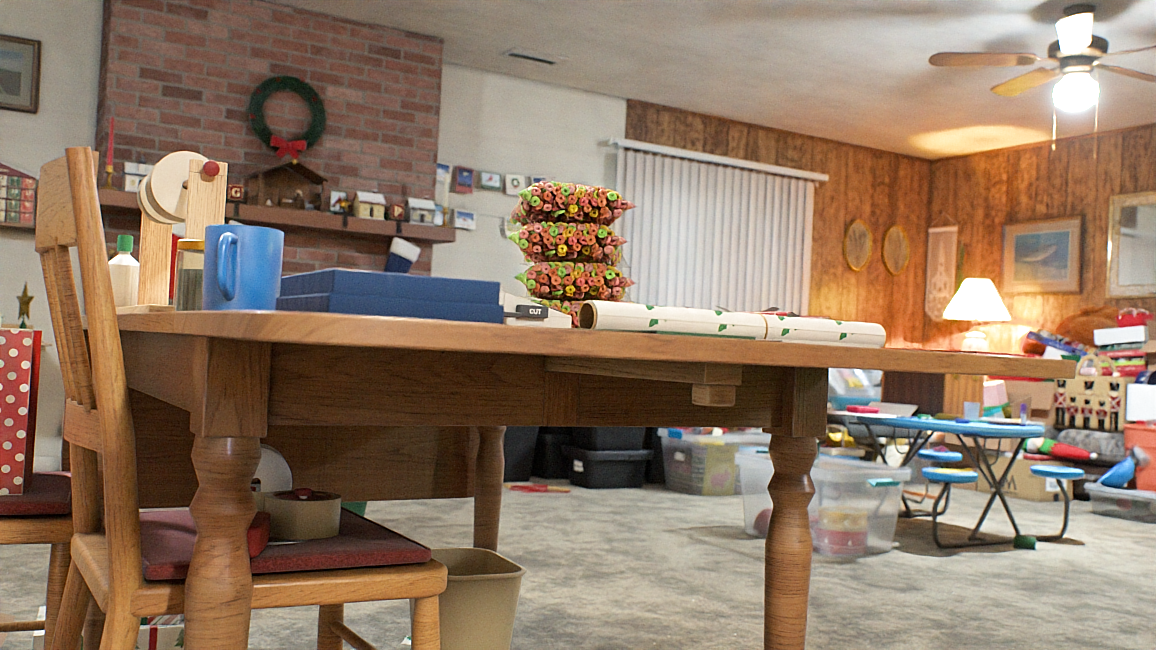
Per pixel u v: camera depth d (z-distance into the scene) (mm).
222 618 1075
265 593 1190
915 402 4808
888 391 4951
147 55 4938
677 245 6954
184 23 5022
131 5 4899
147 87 4938
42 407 5092
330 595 1226
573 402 1319
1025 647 2759
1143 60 5465
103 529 1444
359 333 734
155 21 4953
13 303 5024
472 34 5596
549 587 3179
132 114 4904
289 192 5264
